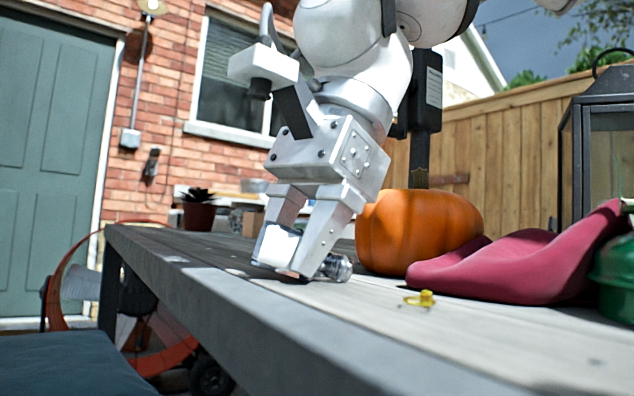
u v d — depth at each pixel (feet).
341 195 0.795
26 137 7.408
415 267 0.878
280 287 0.773
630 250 0.598
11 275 7.186
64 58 7.851
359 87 0.893
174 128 9.017
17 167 7.307
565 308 0.728
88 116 8.140
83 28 8.081
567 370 0.366
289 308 0.585
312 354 0.411
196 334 0.758
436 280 0.812
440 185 9.971
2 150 7.152
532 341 0.472
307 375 0.414
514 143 8.340
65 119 7.848
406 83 1.023
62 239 7.749
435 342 0.450
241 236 3.022
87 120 8.119
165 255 1.181
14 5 7.239
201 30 9.494
